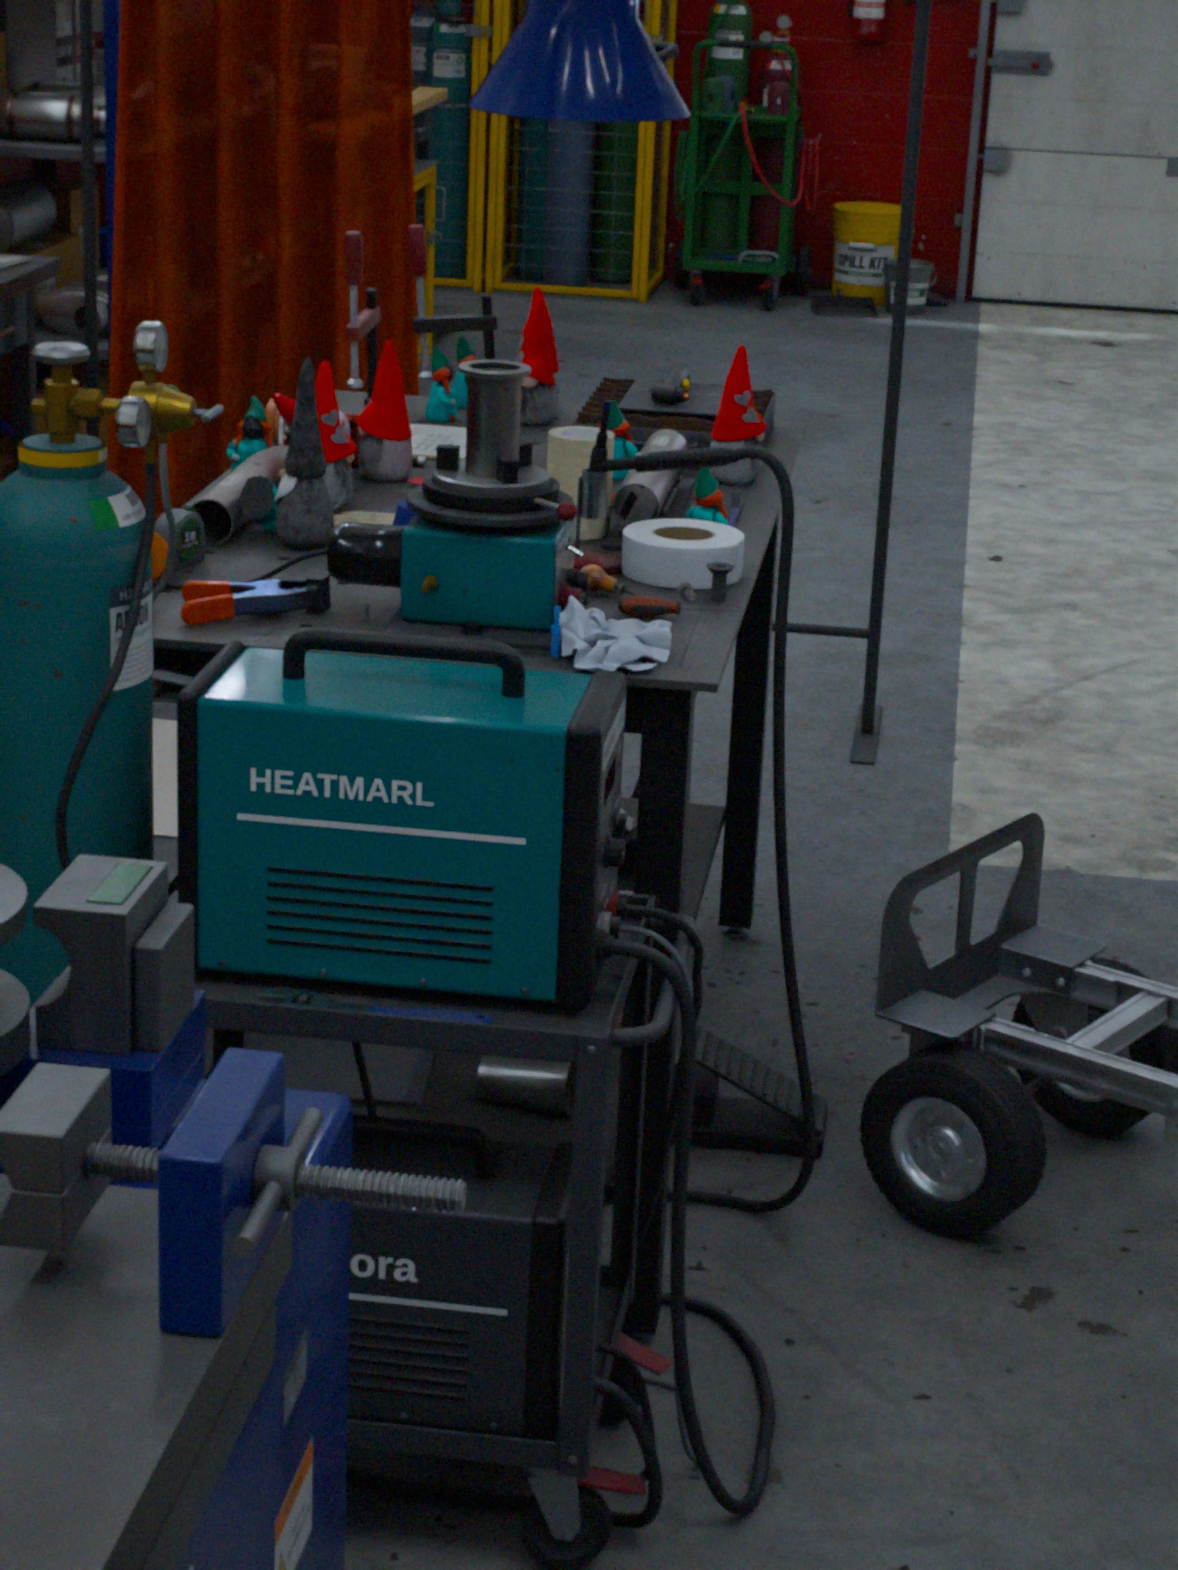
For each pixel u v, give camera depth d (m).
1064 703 6.192
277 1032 2.853
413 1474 3.215
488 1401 2.980
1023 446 8.785
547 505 3.272
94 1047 2.076
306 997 2.901
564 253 11.141
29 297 5.734
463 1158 3.032
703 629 3.388
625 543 3.597
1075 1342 3.562
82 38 5.667
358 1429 2.987
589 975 2.892
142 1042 2.080
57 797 2.925
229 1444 1.743
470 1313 2.950
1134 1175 4.015
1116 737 5.973
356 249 4.353
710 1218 3.835
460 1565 3.053
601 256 11.399
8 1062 2.040
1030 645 6.625
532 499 3.288
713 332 10.510
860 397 9.430
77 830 2.940
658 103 3.765
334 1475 2.308
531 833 2.852
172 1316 1.697
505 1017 2.912
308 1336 2.155
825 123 11.373
